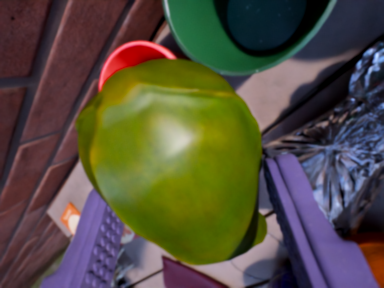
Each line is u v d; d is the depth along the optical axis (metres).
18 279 1.438
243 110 0.064
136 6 0.244
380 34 0.198
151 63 0.062
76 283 0.067
